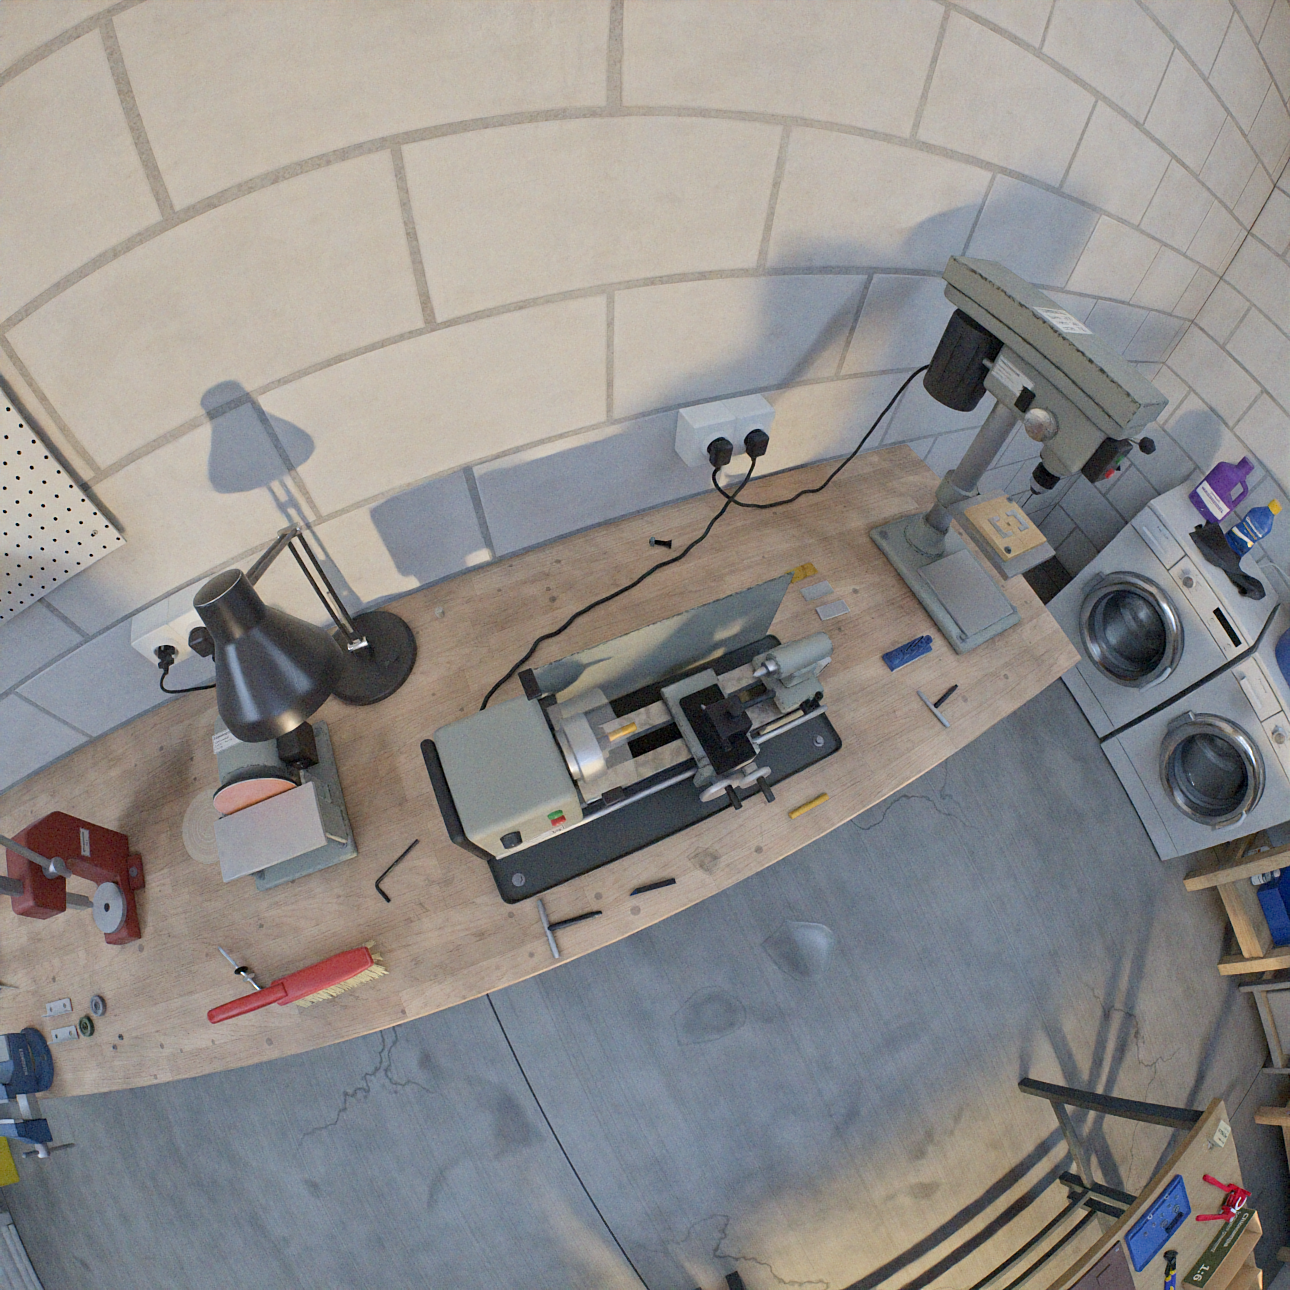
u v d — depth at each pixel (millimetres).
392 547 782
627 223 500
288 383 485
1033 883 1546
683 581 921
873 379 915
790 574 705
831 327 762
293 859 659
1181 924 1436
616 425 783
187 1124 1003
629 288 584
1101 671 1667
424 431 638
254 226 322
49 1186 662
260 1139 1041
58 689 584
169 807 682
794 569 942
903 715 828
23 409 292
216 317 374
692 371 747
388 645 816
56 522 395
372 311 467
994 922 1488
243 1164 983
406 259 435
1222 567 1167
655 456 879
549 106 347
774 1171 1140
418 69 267
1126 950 1410
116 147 177
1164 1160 969
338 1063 1208
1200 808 1328
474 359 583
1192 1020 1240
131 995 532
